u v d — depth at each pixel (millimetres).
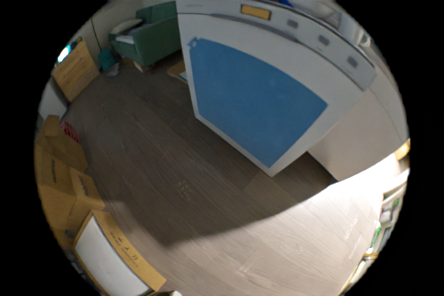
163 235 721
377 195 787
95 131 1005
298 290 520
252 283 595
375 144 378
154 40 954
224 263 665
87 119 1071
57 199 303
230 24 262
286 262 652
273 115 432
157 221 755
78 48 697
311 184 874
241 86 435
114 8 747
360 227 679
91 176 829
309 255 656
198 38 368
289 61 254
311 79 248
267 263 659
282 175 900
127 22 990
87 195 605
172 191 840
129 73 1358
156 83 1238
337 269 538
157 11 980
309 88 269
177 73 1227
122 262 481
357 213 746
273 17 182
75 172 601
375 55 135
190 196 833
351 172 617
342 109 231
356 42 134
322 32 138
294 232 741
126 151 935
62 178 407
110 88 1259
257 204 823
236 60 360
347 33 134
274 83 337
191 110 1091
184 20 321
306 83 266
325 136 653
